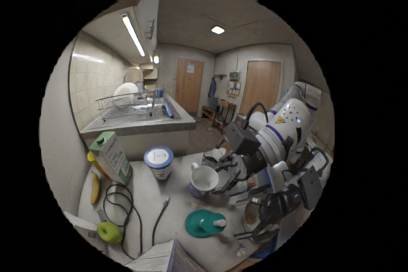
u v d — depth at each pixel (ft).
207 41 4.124
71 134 0.381
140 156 1.183
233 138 0.428
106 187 0.582
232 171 0.608
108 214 0.309
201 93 8.713
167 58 5.763
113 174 0.573
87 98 0.677
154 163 0.728
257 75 3.433
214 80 7.542
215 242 0.268
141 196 0.671
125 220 0.344
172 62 6.130
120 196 0.576
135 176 0.878
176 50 5.493
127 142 0.991
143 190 0.743
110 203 0.439
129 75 2.601
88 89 0.642
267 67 2.484
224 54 5.407
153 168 0.691
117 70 1.529
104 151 0.459
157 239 0.283
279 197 0.213
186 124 1.155
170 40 4.273
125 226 0.293
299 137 0.210
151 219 0.469
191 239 0.324
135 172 0.931
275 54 1.444
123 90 1.231
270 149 0.362
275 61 1.726
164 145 1.221
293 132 0.242
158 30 2.607
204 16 1.272
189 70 7.014
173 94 7.891
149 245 0.195
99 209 0.281
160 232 0.362
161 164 0.731
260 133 0.472
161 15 1.150
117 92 1.192
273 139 0.354
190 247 0.238
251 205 0.496
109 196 0.506
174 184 0.890
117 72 1.569
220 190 0.575
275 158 0.334
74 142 0.436
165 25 2.159
